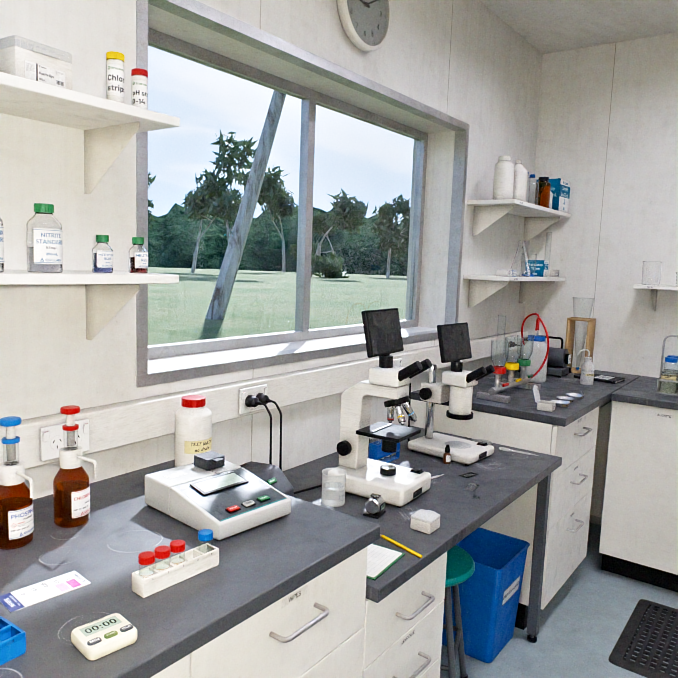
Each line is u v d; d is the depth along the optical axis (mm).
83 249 1484
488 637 2332
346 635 1360
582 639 2532
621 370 3553
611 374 3491
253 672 1123
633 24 3190
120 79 1265
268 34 1890
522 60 3450
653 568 2988
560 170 3671
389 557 1539
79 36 1425
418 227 3139
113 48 1495
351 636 1381
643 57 3372
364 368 2405
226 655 1062
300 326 2485
